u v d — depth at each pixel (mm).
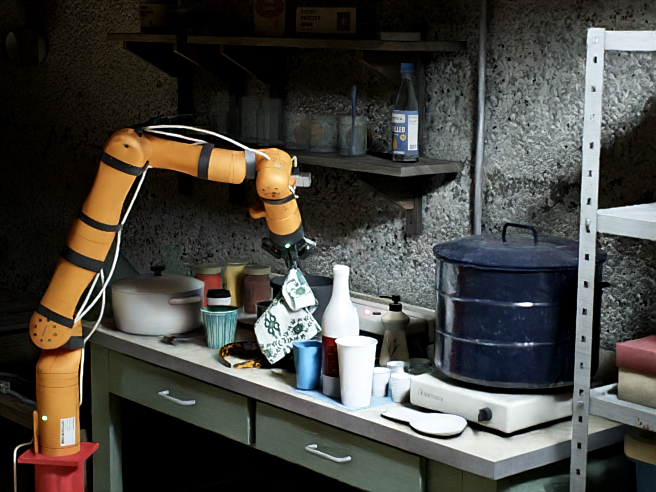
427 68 3487
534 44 3218
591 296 2543
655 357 2481
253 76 4024
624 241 3070
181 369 3367
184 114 4007
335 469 2976
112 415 3707
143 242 4550
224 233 4204
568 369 2790
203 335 3607
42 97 4947
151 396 3496
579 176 3155
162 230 4458
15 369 4434
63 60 4815
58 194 4929
